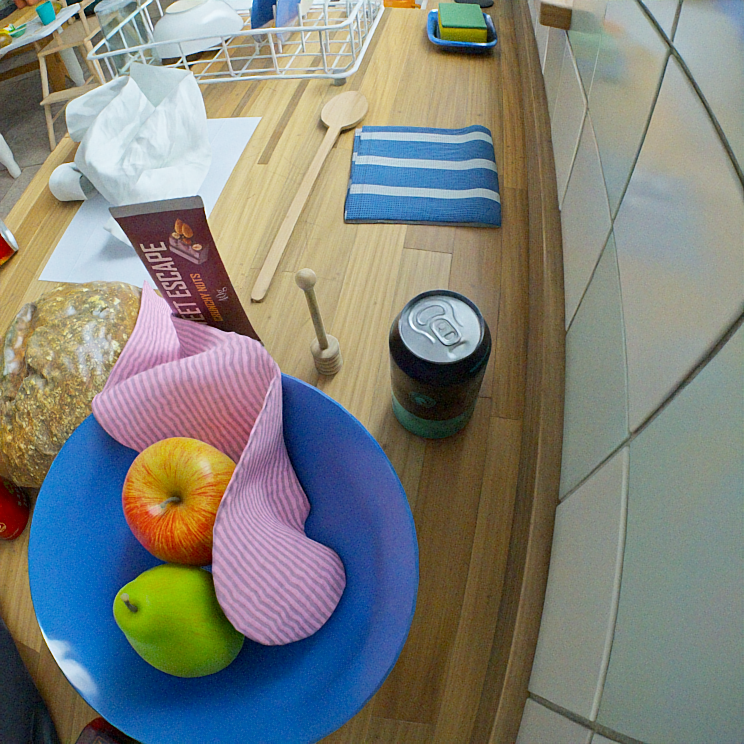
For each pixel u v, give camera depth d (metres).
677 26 0.122
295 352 0.399
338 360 0.378
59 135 2.213
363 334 0.401
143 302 0.394
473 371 0.278
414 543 0.244
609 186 0.228
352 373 0.387
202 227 0.277
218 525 0.241
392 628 0.235
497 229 0.440
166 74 0.535
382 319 0.406
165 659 0.220
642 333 0.174
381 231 0.448
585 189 0.284
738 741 0.055
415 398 0.302
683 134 0.133
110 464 0.310
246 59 0.630
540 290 0.349
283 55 0.582
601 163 0.250
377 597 0.268
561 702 0.167
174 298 0.332
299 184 0.486
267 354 0.288
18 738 0.240
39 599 0.242
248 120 0.549
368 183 0.467
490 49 0.598
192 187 0.483
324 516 0.318
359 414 0.372
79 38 1.657
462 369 0.274
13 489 0.340
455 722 0.266
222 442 0.321
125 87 0.475
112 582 0.296
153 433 0.311
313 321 0.336
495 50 0.597
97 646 0.254
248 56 0.590
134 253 0.466
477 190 0.450
